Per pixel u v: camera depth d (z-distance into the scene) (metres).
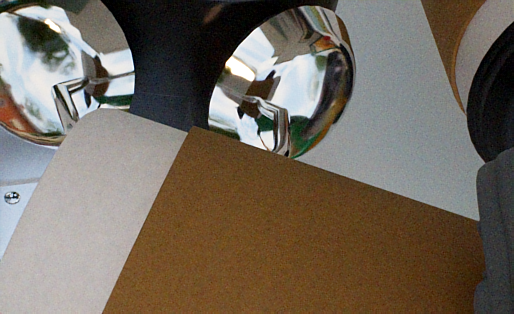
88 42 0.204
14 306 0.143
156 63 0.224
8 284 0.142
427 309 0.140
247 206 0.144
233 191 0.146
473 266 0.147
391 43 0.366
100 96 0.209
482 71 0.261
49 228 0.141
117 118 0.155
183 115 0.232
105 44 0.206
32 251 0.141
